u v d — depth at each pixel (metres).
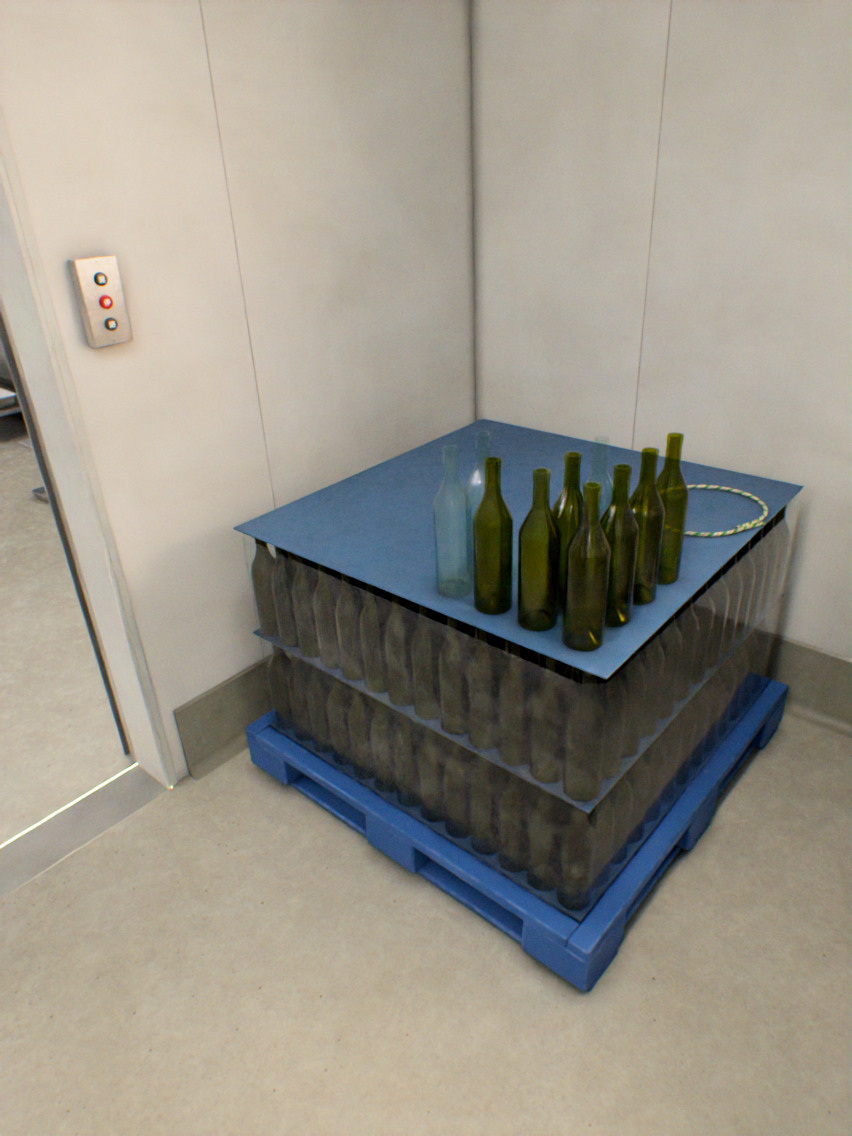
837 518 2.150
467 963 1.741
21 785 2.291
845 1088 1.485
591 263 2.331
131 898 1.928
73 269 1.631
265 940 1.811
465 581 1.652
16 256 1.582
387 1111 1.481
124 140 1.650
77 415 1.740
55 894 1.947
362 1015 1.646
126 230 1.708
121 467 1.860
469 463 2.253
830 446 2.088
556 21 2.126
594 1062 1.545
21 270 1.592
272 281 2.028
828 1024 1.592
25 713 2.588
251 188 1.906
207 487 2.061
